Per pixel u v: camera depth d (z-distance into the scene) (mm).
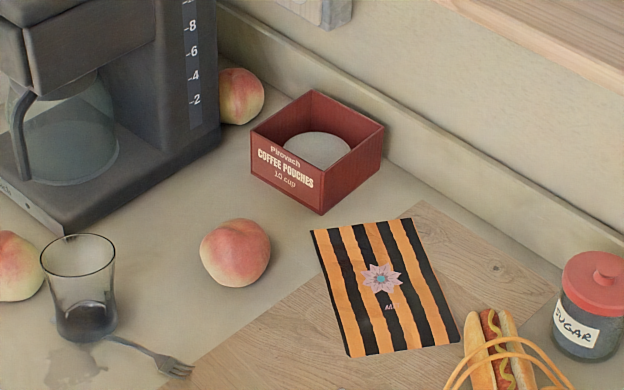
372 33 1215
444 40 1128
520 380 966
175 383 1001
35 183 1169
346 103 1291
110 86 1227
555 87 1039
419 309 1076
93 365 1017
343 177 1196
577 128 1043
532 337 1063
